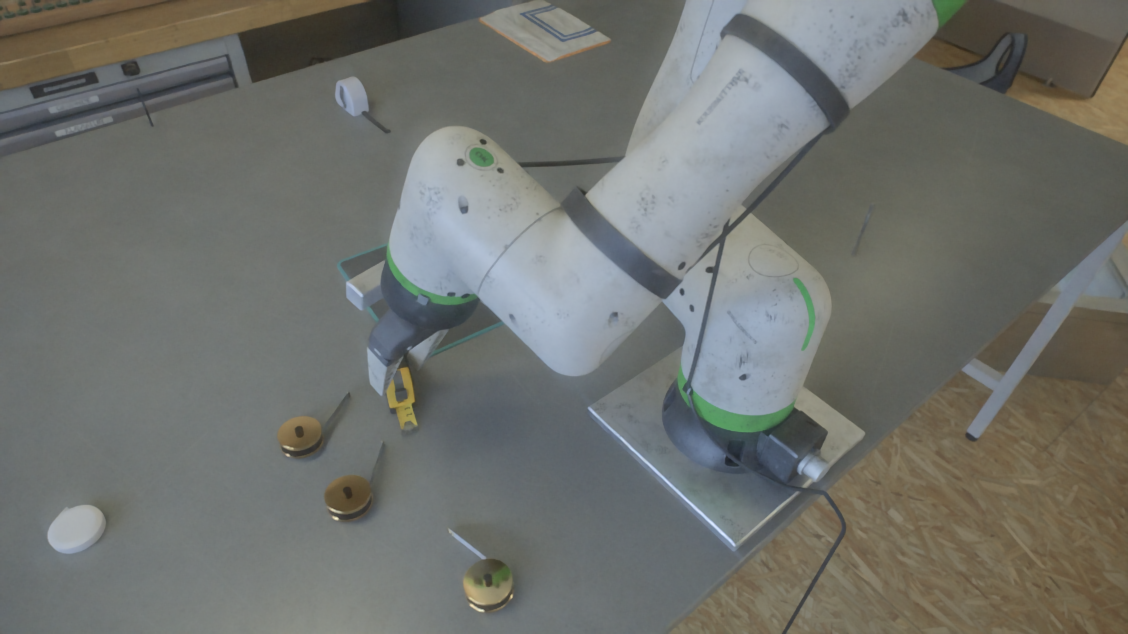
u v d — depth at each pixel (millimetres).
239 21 1594
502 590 732
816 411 915
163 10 1560
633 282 561
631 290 564
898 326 1046
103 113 1554
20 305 1021
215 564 765
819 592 1643
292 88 1473
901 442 1942
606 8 1800
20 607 727
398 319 756
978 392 2073
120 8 1542
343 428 891
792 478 822
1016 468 1895
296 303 1041
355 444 876
